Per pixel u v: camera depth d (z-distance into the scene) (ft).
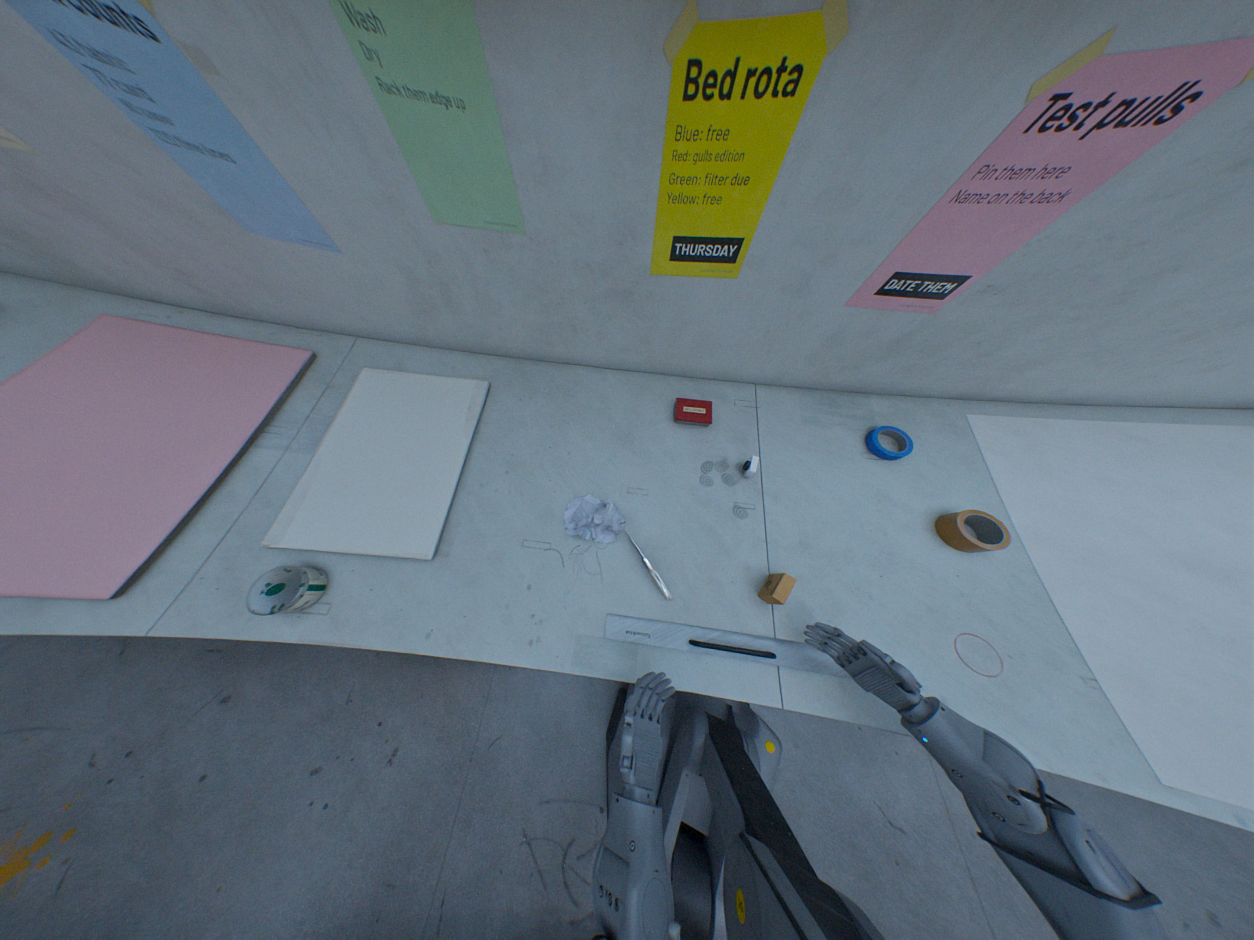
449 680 4.664
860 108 1.589
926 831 4.212
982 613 2.425
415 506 2.614
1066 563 2.584
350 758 4.339
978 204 1.873
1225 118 1.676
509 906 3.865
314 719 4.500
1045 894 1.562
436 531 2.533
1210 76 1.577
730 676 2.211
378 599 2.373
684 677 2.202
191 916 3.925
